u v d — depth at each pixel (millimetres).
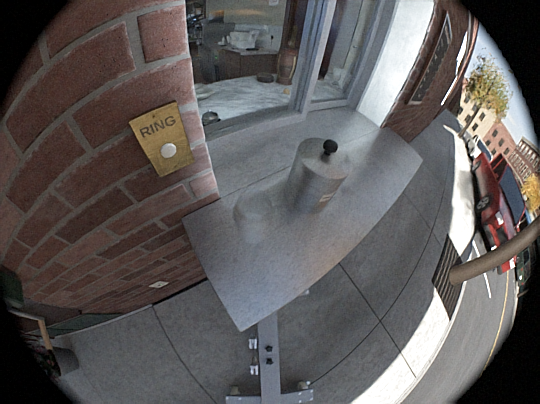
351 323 987
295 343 912
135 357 653
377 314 1011
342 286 1157
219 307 1024
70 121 93
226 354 834
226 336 912
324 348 883
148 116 162
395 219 1530
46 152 80
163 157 225
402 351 758
